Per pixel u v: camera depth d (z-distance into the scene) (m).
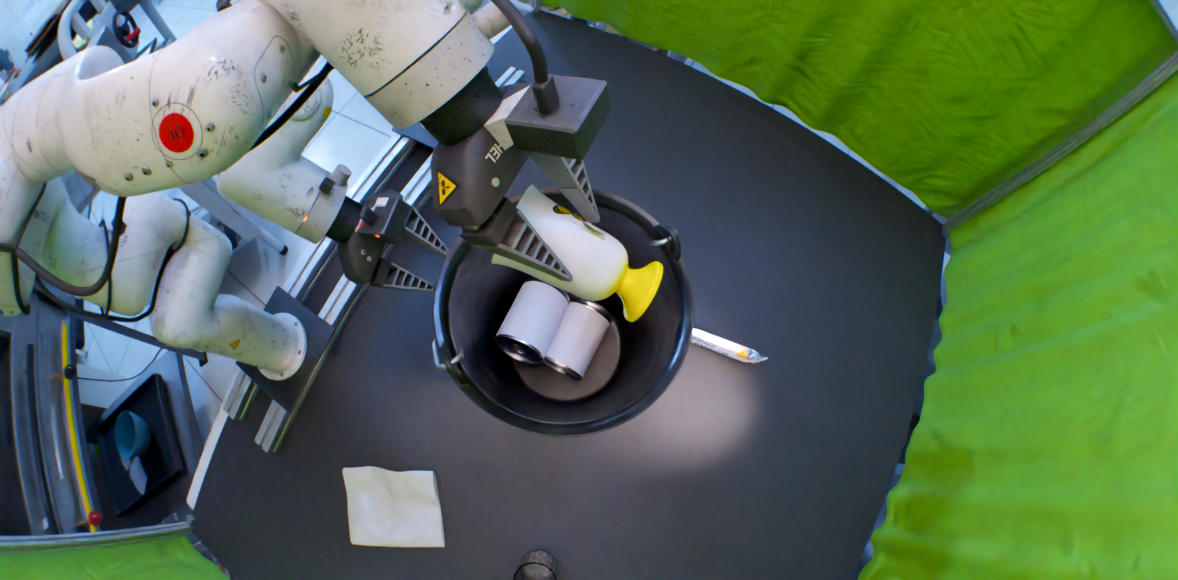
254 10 0.125
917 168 0.854
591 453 0.715
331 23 0.139
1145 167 0.287
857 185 0.913
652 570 0.676
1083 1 0.250
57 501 0.345
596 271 0.347
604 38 0.948
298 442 0.661
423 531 0.639
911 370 0.812
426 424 0.698
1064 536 0.315
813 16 0.666
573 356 0.663
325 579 0.605
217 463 0.623
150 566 0.404
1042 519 0.365
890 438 0.771
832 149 0.932
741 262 0.826
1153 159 0.264
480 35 0.191
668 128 0.889
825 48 0.734
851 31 0.659
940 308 1.150
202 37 0.097
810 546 0.706
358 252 0.409
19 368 0.315
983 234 0.793
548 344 0.646
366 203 0.413
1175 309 0.220
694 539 0.695
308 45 0.164
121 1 0.366
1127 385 0.296
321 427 0.674
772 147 0.908
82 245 0.206
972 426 0.609
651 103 0.903
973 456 0.575
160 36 1.776
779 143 0.914
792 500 0.725
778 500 0.723
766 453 0.742
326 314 0.685
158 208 0.303
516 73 0.845
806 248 0.851
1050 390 0.456
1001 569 0.390
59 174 0.105
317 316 0.675
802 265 0.840
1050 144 0.544
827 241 0.862
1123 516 0.226
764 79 0.888
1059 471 0.377
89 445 0.868
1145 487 0.208
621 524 0.691
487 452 0.699
